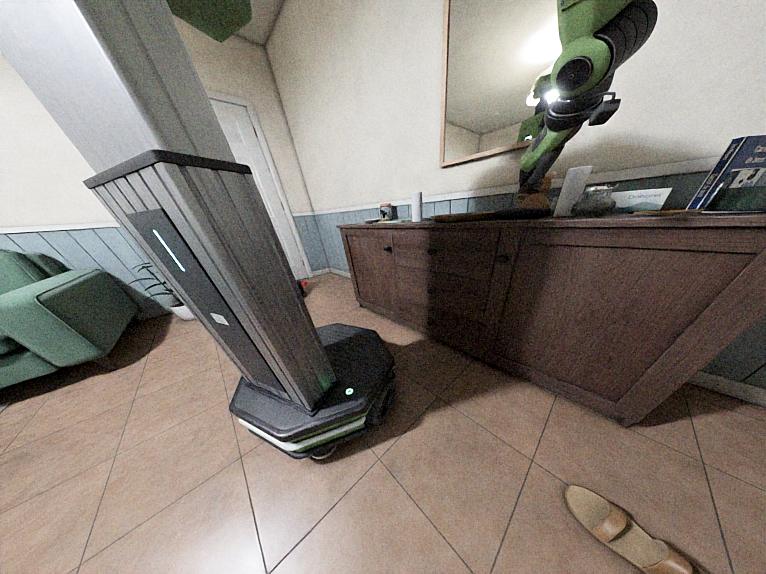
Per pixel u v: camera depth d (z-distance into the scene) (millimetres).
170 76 229
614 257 453
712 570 369
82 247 1307
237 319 379
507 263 615
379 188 1378
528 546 410
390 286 1110
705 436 571
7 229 1117
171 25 225
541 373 701
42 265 1148
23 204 1133
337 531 448
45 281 999
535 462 542
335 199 1806
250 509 493
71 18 184
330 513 476
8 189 1092
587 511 442
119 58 197
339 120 1356
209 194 264
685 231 368
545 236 518
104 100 224
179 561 424
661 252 403
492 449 578
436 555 407
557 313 587
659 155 575
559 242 504
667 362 463
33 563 435
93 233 1314
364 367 655
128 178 265
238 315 366
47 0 184
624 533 411
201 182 256
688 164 541
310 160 1807
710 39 463
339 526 455
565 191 552
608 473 510
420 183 1143
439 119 929
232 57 1461
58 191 1189
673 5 474
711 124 504
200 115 256
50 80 242
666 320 440
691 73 494
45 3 186
